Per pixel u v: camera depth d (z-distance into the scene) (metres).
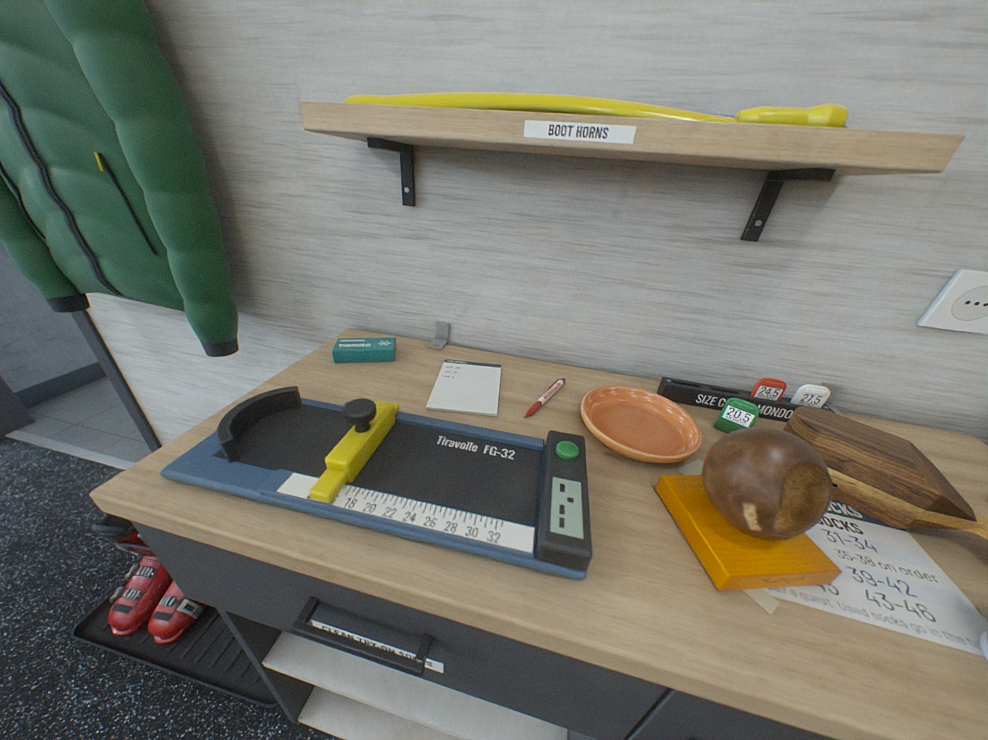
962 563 0.338
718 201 0.486
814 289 0.511
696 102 0.442
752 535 0.301
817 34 0.391
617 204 0.516
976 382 0.520
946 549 0.351
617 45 0.433
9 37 0.481
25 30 0.478
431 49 0.478
